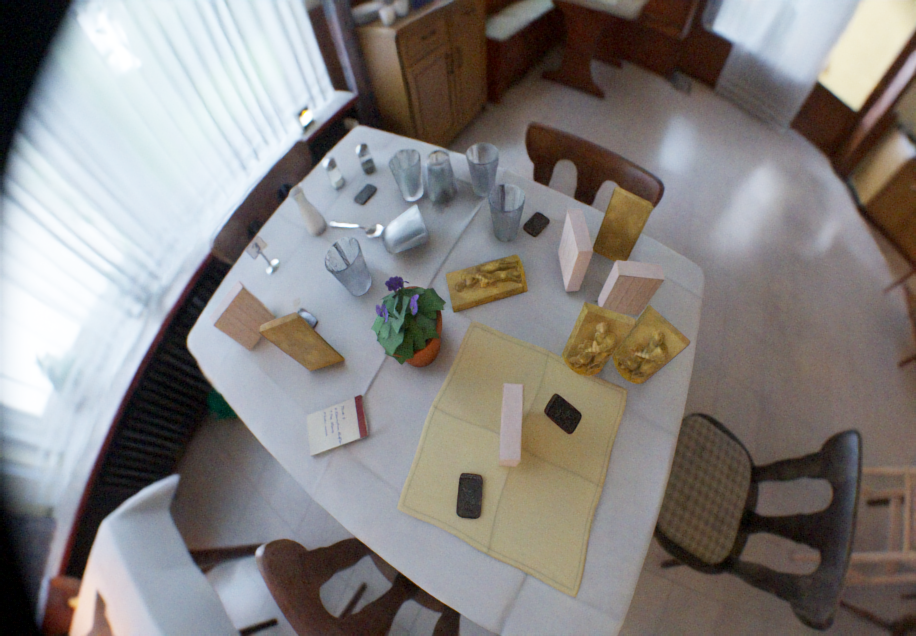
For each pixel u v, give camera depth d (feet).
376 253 2.259
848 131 6.896
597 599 1.446
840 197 7.168
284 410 1.787
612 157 2.549
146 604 1.163
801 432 4.170
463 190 2.518
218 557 2.501
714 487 2.463
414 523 1.586
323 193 2.539
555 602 1.444
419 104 4.798
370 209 2.439
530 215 2.421
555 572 1.503
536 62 8.422
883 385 4.504
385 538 1.546
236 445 3.929
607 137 6.824
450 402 1.847
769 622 3.061
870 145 6.144
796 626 2.964
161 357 2.798
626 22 7.822
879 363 4.723
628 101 7.680
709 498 2.426
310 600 1.354
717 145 7.197
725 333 4.865
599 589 1.467
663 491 1.670
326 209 2.457
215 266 3.359
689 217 5.899
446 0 4.009
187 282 2.771
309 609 1.301
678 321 2.095
